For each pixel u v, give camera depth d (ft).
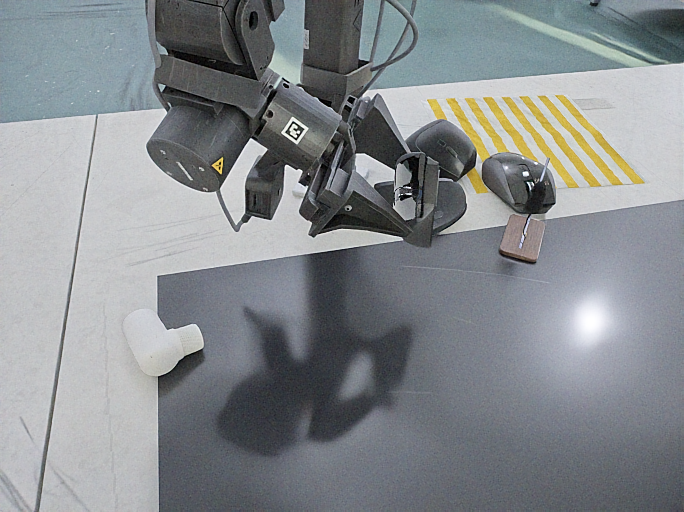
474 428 1.546
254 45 1.242
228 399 1.593
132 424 1.538
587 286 1.972
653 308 1.902
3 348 1.715
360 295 1.909
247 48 1.218
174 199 2.296
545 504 1.394
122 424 1.537
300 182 1.519
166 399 1.587
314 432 1.524
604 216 2.275
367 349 1.739
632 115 2.949
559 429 1.551
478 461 1.475
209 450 1.476
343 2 1.768
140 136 2.652
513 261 2.058
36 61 8.641
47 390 1.610
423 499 1.396
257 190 1.596
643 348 1.772
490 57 9.225
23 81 8.129
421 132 2.453
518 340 1.782
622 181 2.482
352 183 1.335
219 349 1.723
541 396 1.629
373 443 1.505
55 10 10.279
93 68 8.507
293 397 1.604
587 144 2.709
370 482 1.424
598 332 1.816
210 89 1.242
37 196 2.286
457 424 1.554
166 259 2.030
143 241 2.099
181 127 1.264
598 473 1.458
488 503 1.392
